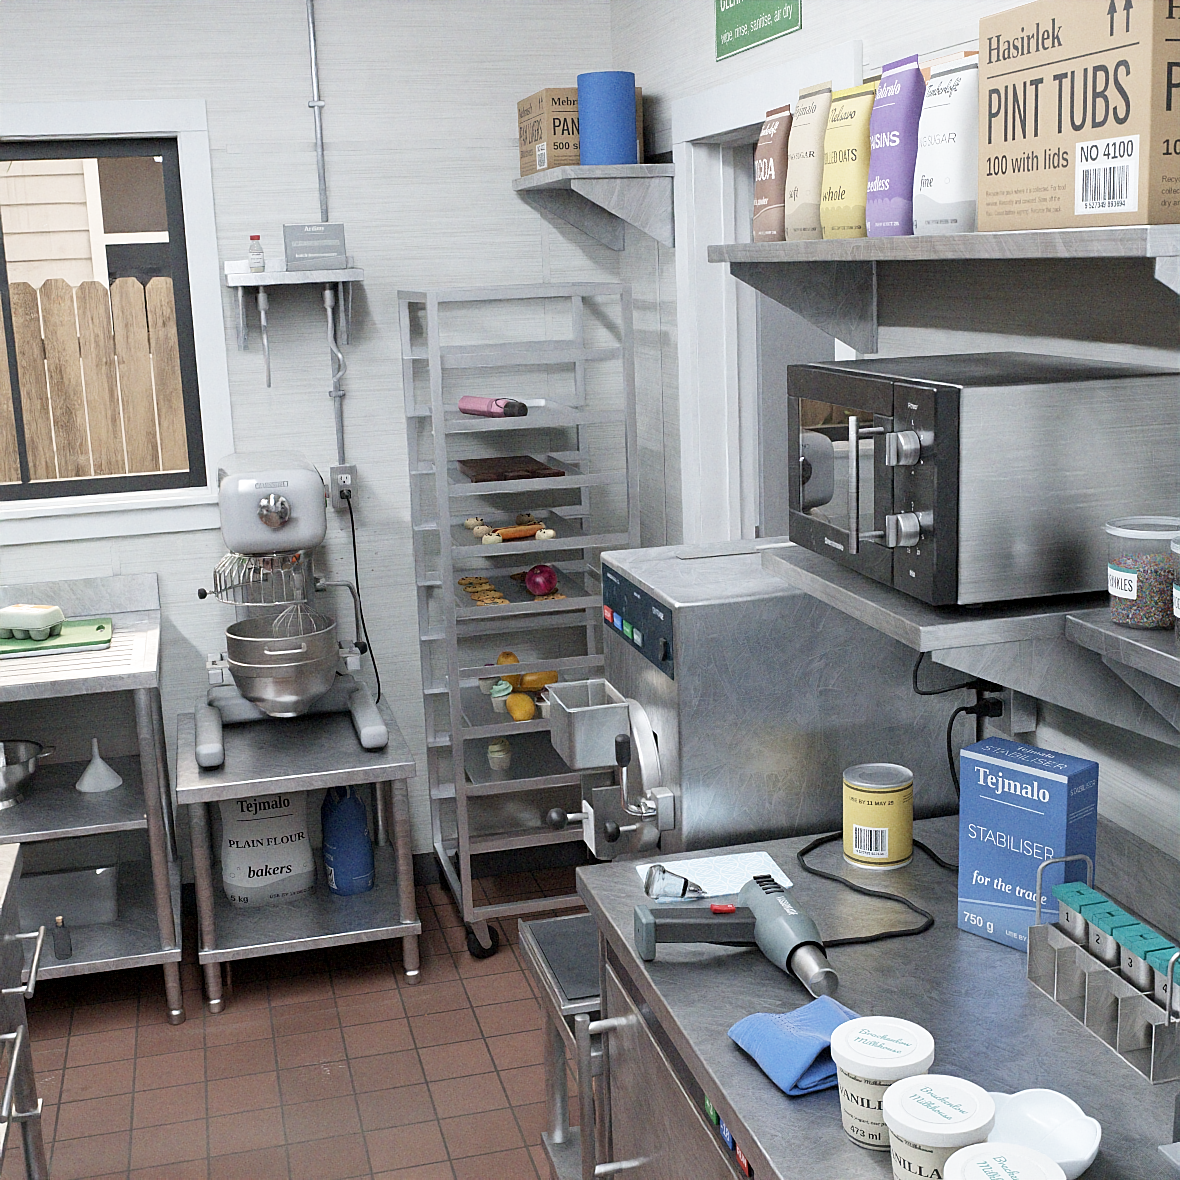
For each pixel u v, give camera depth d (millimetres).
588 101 3701
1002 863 1969
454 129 4140
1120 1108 1601
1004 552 1808
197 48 3937
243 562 3755
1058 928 1889
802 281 2694
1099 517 1832
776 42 3065
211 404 4104
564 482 3842
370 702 4037
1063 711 2241
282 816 3995
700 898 2170
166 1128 3287
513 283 4261
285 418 4176
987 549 1802
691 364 3732
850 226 2263
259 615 4016
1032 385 1775
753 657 2344
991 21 1730
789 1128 1592
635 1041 2180
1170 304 1906
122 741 4234
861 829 2243
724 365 3750
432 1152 3166
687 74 3610
